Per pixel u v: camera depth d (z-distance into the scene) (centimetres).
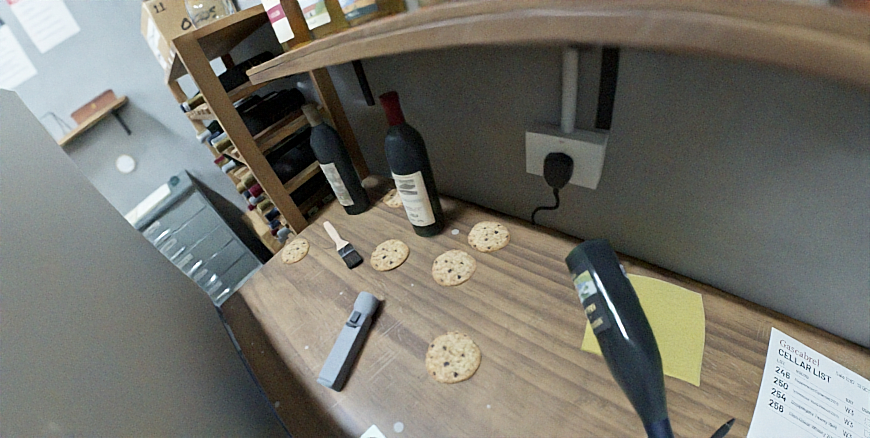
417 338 43.6
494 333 41.0
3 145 23.5
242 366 64.9
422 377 38.8
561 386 32.8
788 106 16.5
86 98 85.0
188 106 62.0
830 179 16.1
